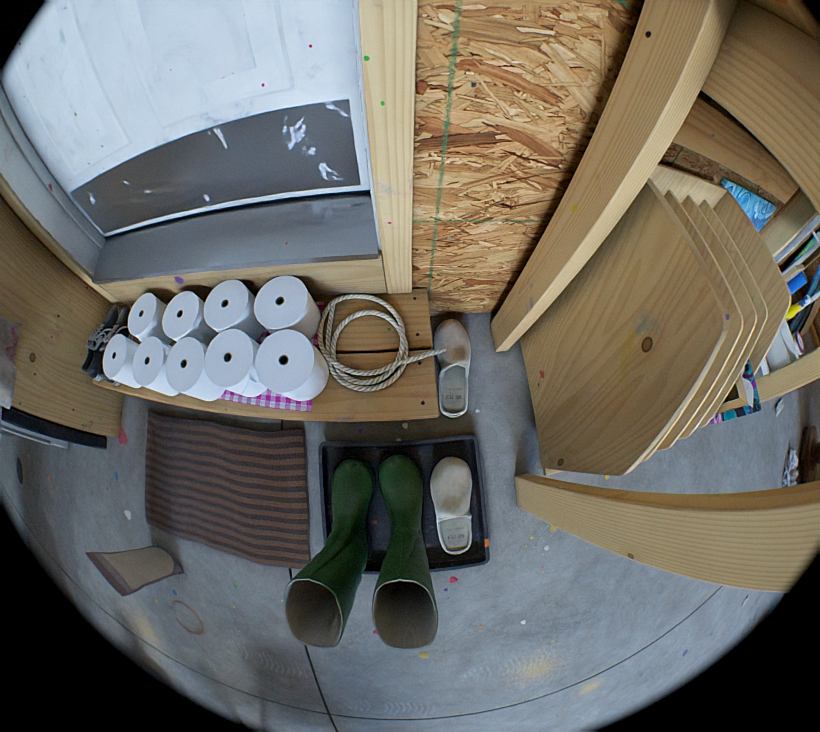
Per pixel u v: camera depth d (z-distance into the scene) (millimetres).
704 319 199
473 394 710
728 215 333
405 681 226
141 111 264
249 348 462
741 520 67
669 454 584
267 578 393
